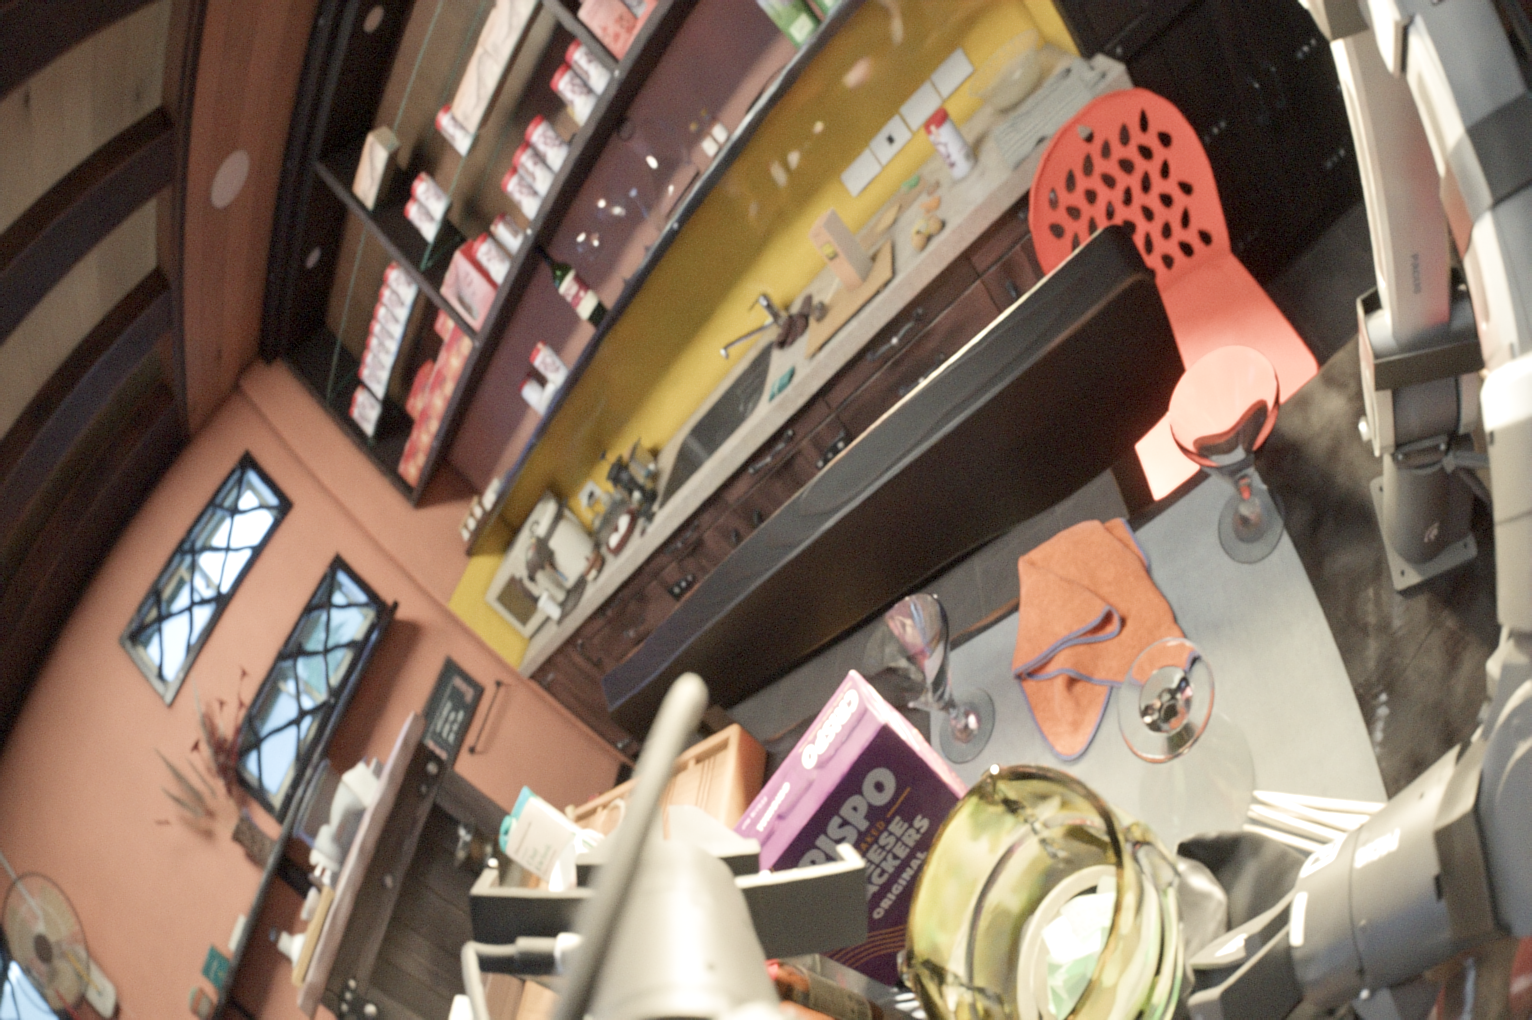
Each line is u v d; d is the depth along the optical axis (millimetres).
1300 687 292
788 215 1767
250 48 1005
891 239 1468
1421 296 151
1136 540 494
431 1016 958
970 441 632
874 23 1394
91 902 838
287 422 2069
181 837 1236
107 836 984
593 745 2767
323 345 2279
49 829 774
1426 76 58
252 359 1988
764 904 188
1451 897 56
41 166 539
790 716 2099
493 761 2355
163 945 1026
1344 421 326
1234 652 358
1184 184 1104
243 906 1336
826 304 1561
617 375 2224
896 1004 459
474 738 2330
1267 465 394
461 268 1735
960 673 615
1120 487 654
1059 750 463
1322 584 306
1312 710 276
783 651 892
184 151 950
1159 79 994
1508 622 51
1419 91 66
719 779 779
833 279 1693
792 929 189
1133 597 458
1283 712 298
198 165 1047
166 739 1307
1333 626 284
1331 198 932
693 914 136
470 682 2409
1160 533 475
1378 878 93
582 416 2365
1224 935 207
